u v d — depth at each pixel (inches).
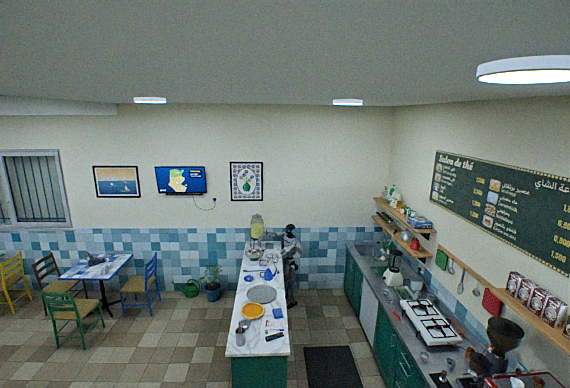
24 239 168.82
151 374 121.33
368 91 73.24
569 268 62.93
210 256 177.16
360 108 159.04
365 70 40.59
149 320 154.62
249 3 16.80
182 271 178.85
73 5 16.62
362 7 17.12
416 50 27.69
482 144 92.45
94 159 159.05
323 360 129.94
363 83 56.24
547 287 69.01
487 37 22.23
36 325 147.18
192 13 18.47
